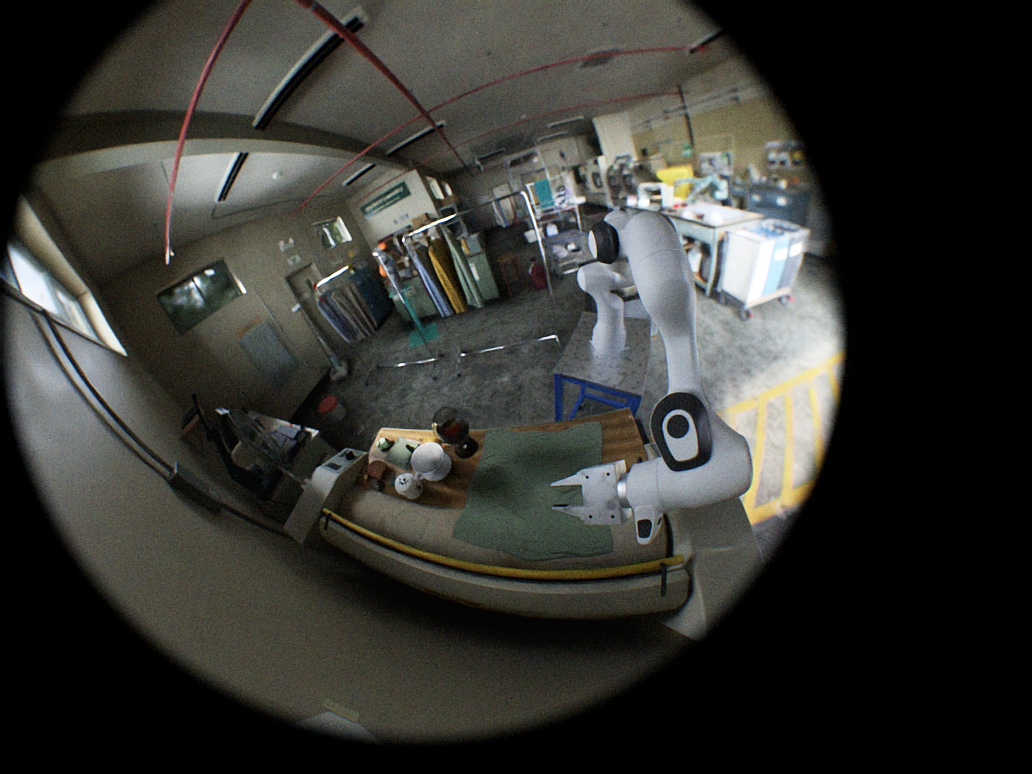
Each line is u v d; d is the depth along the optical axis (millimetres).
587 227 4530
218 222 1968
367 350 4061
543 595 165
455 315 3658
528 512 383
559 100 2368
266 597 140
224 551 195
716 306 943
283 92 804
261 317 2735
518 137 4801
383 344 3966
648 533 106
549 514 348
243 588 128
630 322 709
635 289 1143
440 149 4163
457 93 1847
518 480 479
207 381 1812
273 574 231
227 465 704
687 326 184
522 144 5866
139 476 157
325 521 463
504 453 578
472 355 2545
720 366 664
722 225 682
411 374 2775
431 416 2008
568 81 1636
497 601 194
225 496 513
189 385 1585
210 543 184
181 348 1583
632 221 238
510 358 2189
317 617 152
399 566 322
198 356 1772
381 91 1406
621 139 3516
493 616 297
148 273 1241
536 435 574
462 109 2366
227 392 2022
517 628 207
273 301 2971
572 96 2172
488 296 3333
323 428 2514
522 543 303
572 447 474
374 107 1660
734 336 659
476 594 220
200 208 1426
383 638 146
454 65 1239
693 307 166
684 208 1259
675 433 133
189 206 1247
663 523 157
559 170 6998
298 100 1029
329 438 2294
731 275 700
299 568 334
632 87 1467
